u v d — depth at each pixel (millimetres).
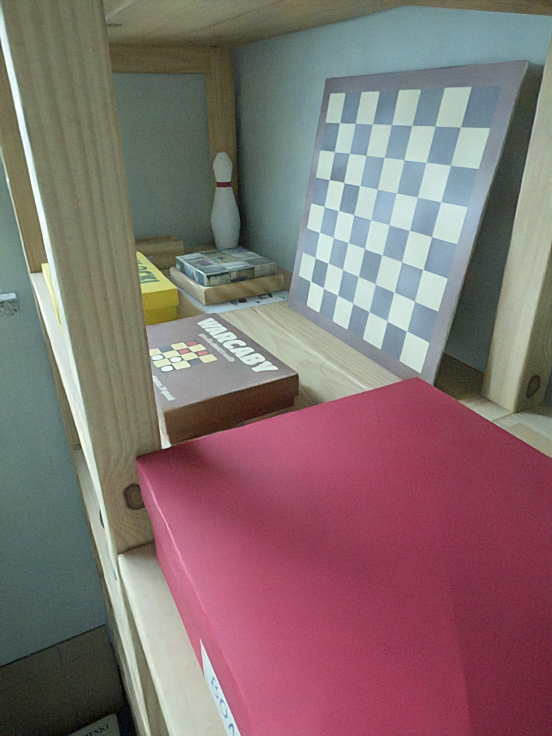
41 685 1388
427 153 509
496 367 501
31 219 906
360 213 604
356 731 171
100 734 1346
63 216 250
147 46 887
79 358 281
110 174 252
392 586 222
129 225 265
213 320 620
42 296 821
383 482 283
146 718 444
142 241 968
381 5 557
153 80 965
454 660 192
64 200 247
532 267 443
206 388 470
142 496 316
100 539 866
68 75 228
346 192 625
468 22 518
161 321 711
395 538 246
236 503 270
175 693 262
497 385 505
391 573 228
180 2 524
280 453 308
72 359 286
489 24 498
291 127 858
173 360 523
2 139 841
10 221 951
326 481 284
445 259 495
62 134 236
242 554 239
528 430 460
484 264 564
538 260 436
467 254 472
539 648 196
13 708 1365
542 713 175
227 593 220
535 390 496
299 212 894
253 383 477
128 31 717
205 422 461
